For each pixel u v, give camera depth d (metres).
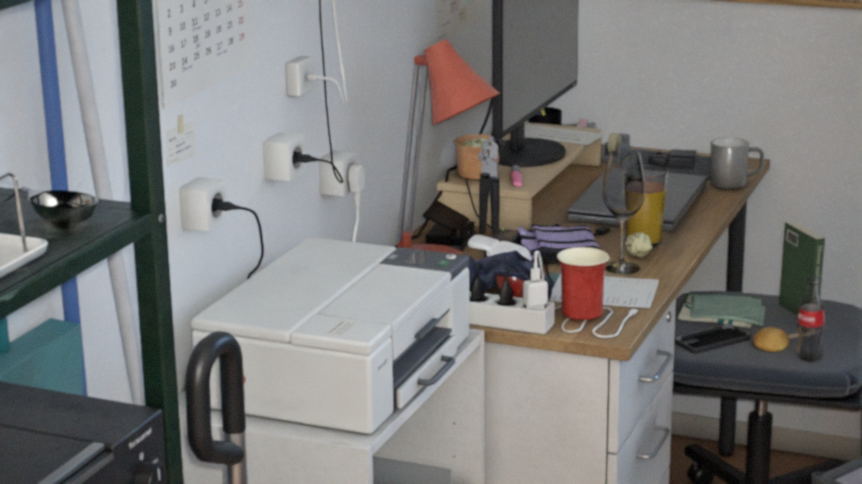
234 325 2.571
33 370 2.205
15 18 2.199
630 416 3.022
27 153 2.257
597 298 2.985
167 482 1.907
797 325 3.611
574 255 3.028
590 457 2.982
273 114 2.922
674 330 3.282
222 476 2.613
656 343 3.150
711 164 3.737
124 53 1.800
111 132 2.445
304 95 3.028
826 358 3.441
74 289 2.320
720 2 3.901
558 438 2.994
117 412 1.911
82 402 1.938
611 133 3.941
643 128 4.063
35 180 2.281
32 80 2.249
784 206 3.992
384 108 3.375
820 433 4.127
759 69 3.915
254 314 2.607
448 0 3.635
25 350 2.207
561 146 3.713
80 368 2.315
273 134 2.930
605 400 2.937
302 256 2.858
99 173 2.326
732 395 3.426
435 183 3.684
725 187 3.723
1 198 1.906
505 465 3.051
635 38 4.002
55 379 2.259
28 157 2.260
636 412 3.062
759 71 3.916
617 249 3.359
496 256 3.112
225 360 2.033
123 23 1.789
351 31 3.186
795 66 3.881
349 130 3.228
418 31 3.497
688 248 3.359
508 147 3.711
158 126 1.839
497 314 2.965
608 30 4.021
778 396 3.404
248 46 2.798
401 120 3.464
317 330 2.542
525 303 2.953
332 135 3.158
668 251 3.344
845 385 3.365
